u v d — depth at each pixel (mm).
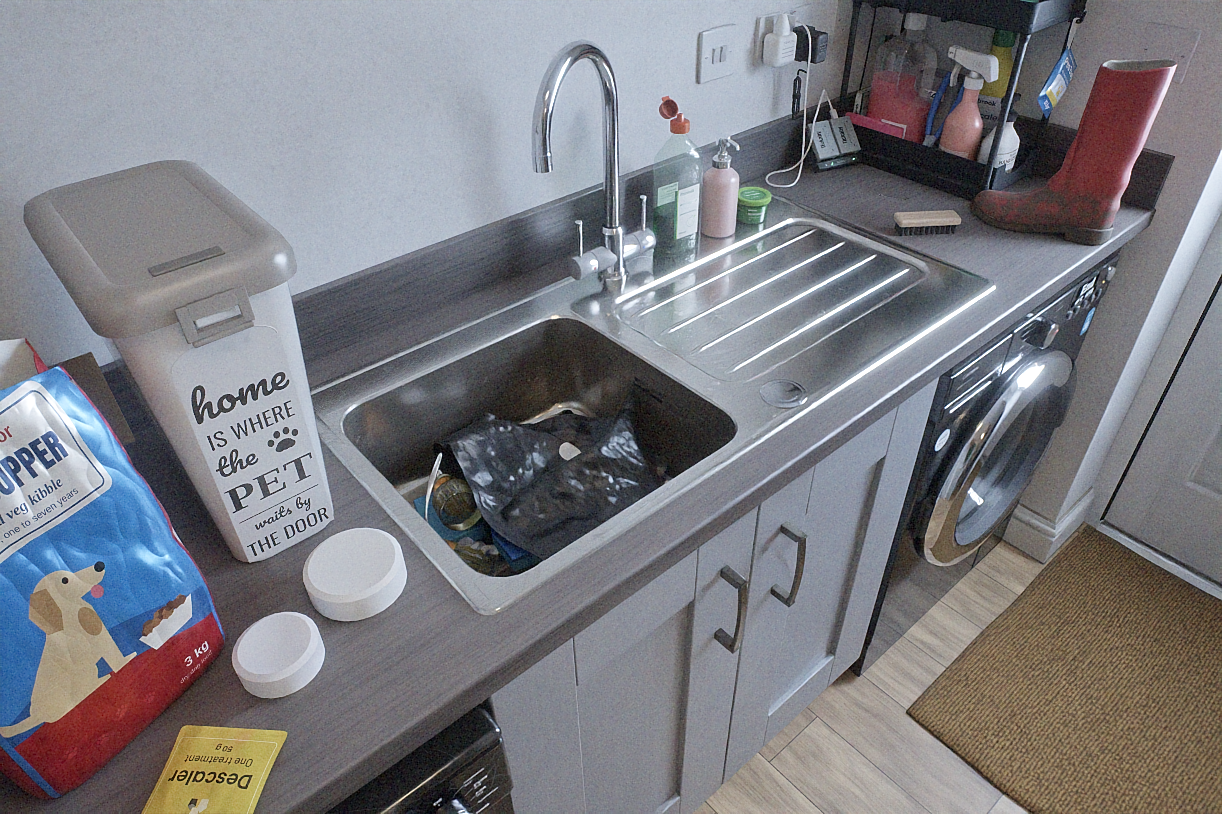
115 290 646
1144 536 2022
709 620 1078
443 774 768
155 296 652
